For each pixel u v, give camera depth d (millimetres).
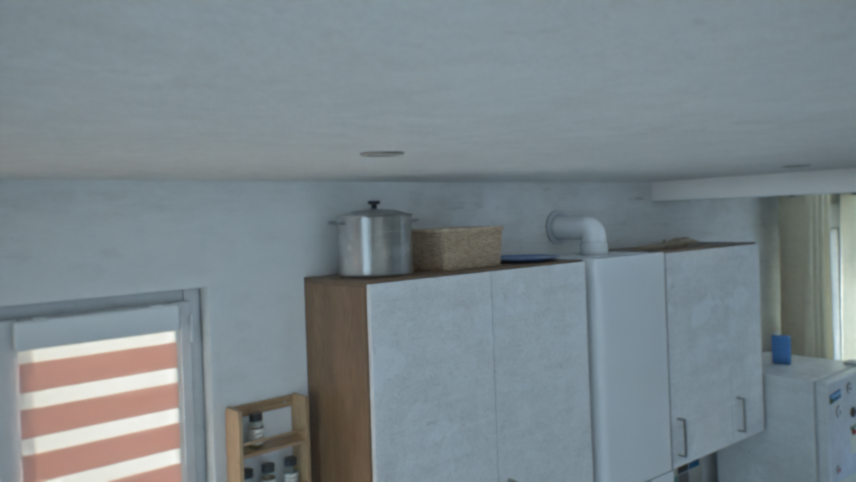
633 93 817
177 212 2126
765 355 4144
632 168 2343
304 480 2317
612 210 3464
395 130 1073
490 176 2492
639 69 679
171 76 637
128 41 513
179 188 2130
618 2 457
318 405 2355
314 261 2417
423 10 456
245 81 667
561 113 957
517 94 789
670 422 3146
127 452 2052
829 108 1029
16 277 1868
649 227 3656
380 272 2252
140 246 2060
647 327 2980
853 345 4830
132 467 2061
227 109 828
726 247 3437
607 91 796
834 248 5076
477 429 2410
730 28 538
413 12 460
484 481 2430
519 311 2542
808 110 1041
